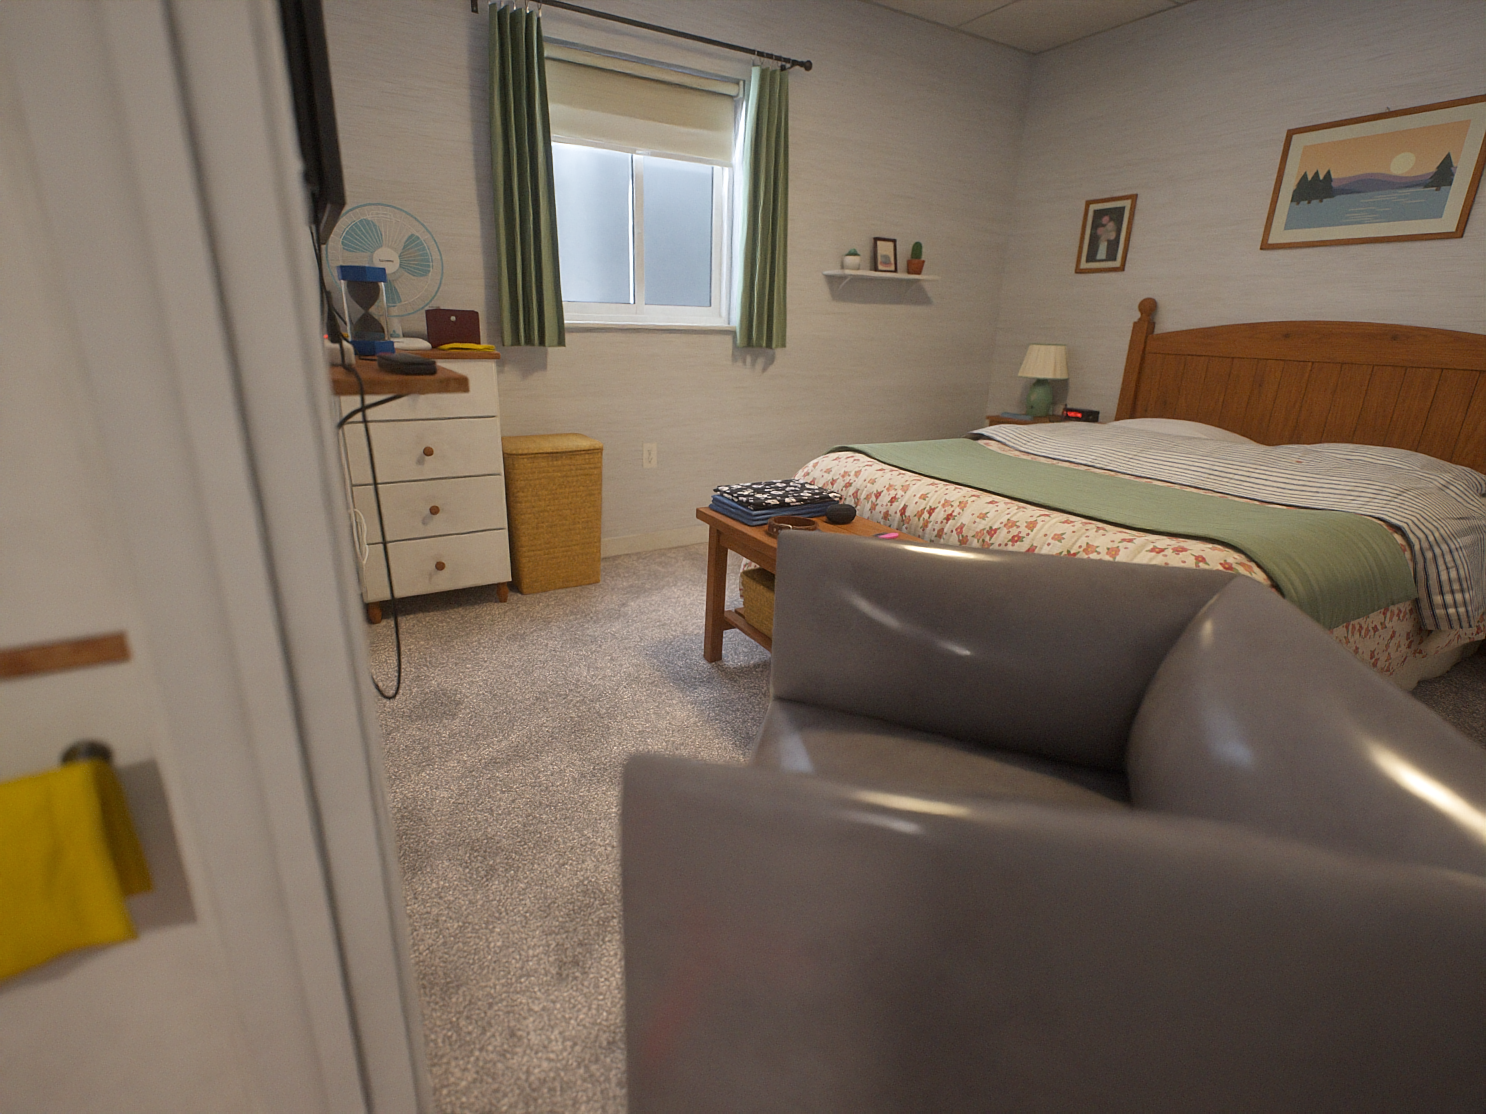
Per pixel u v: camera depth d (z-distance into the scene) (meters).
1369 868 0.449
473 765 1.716
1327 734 0.650
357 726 0.587
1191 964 0.453
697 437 3.308
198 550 0.498
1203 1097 0.477
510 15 2.424
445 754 1.755
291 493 0.517
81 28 0.401
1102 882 0.456
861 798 0.501
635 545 3.287
